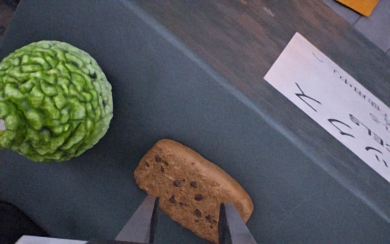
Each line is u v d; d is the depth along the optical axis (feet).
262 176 0.959
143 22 0.922
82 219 1.147
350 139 1.248
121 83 0.984
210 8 1.357
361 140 1.296
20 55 0.863
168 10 1.146
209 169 0.953
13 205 1.185
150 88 0.967
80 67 0.879
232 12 1.460
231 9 1.477
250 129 0.931
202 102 0.942
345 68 1.820
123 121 1.014
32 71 0.838
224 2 1.488
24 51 0.870
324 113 1.276
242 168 0.966
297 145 0.915
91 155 1.072
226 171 0.980
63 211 1.157
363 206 0.915
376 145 1.344
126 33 0.941
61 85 0.837
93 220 1.138
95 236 1.153
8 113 0.799
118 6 0.926
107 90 0.917
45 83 0.830
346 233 0.946
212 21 1.283
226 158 0.970
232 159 0.966
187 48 0.920
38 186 1.154
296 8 2.105
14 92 0.824
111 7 0.931
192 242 1.070
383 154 1.322
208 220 0.982
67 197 1.137
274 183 0.956
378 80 2.026
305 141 0.924
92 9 0.945
